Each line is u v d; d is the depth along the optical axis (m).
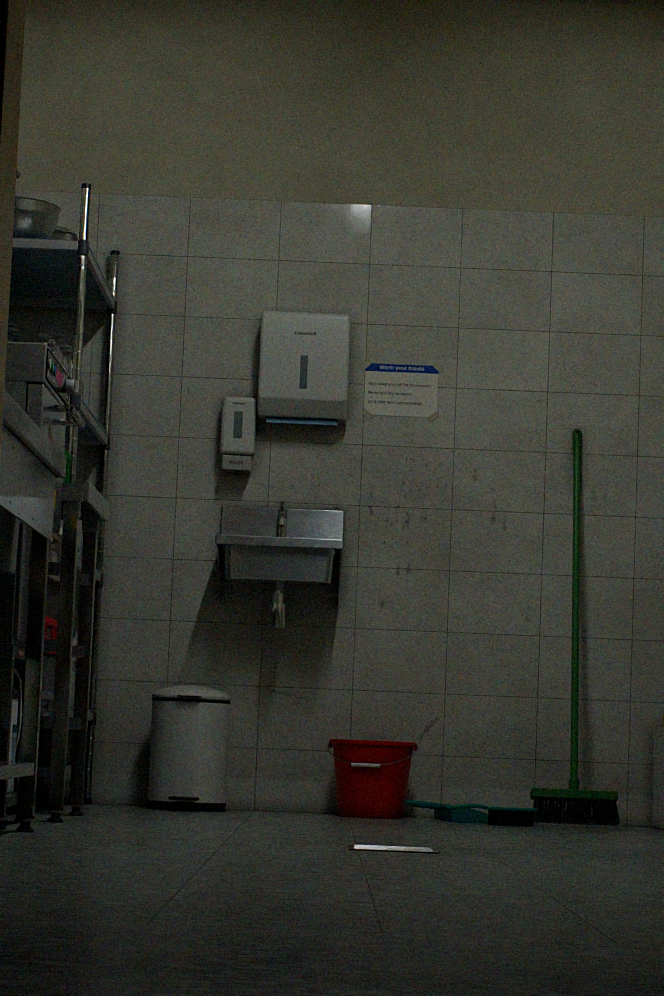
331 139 7.873
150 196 7.852
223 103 7.883
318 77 7.893
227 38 7.905
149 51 7.899
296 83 7.891
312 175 7.861
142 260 7.831
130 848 4.921
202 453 7.769
